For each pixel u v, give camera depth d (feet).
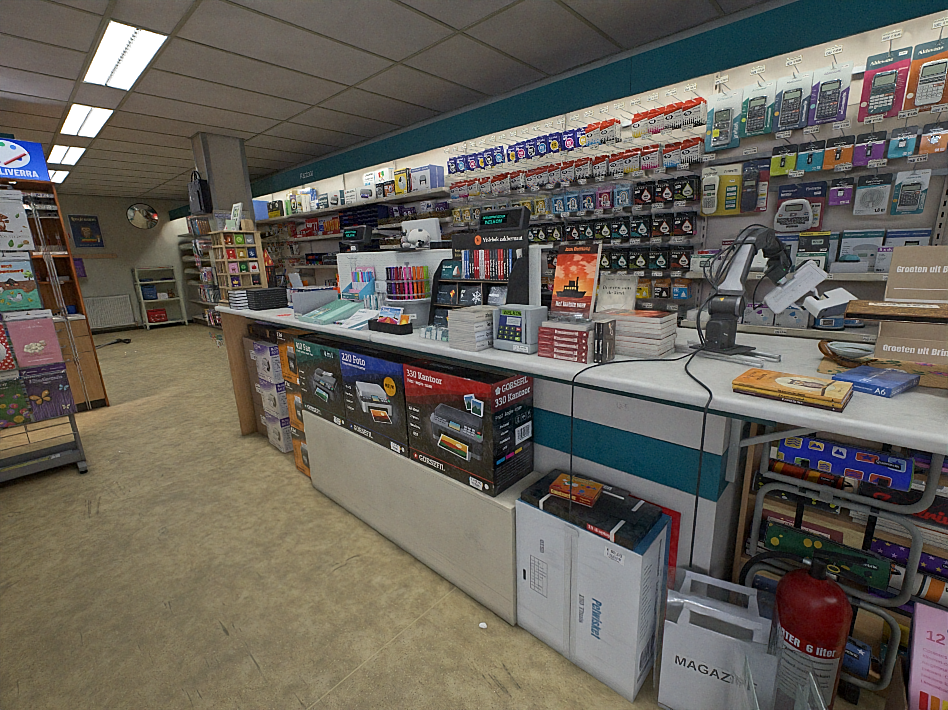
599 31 8.658
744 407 2.974
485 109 10.445
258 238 10.028
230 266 9.708
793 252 7.780
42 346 8.765
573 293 4.191
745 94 7.531
